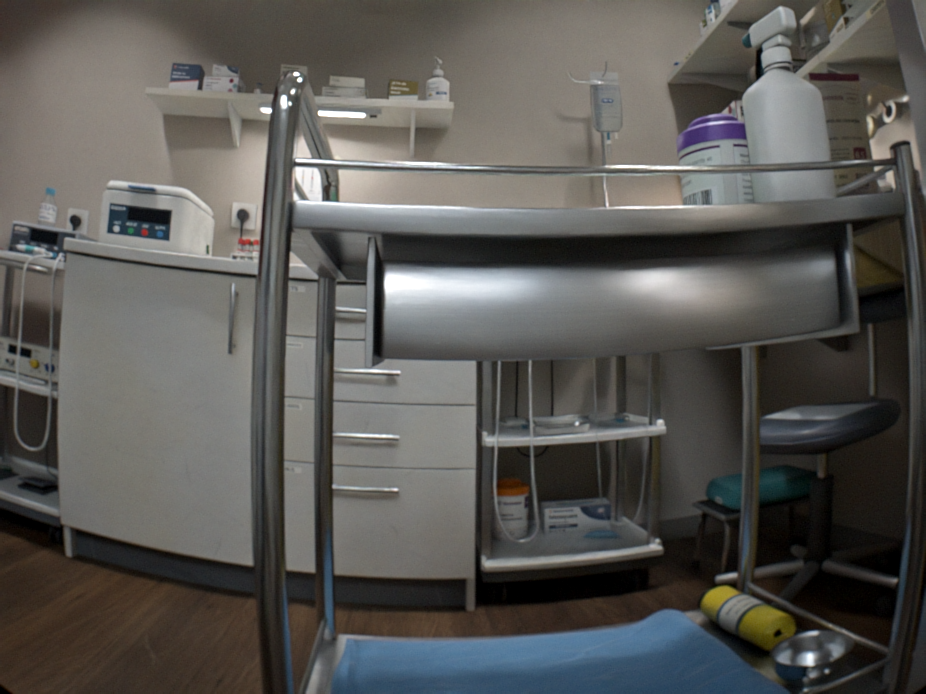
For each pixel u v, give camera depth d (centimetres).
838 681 34.8
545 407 192.2
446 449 142.2
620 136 231.3
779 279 54.8
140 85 224.6
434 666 56.2
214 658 84.6
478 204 218.2
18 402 172.8
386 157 222.2
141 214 168.1
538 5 249.6
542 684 50.7
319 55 234.9
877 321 131.2
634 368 198.8
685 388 196.5
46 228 174.1
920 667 31.1
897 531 109.9
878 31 126.7
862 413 106.4
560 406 192.6
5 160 207.4
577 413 191.9
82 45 228.5
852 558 103.3
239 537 127.3
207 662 82.2
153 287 151.5
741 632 54.4
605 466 184.7
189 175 213.5
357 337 152.0
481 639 65.4
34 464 159.9
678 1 255.4
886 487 120.4
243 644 93.9
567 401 193.4
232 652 89.1
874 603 88.9
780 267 55.3
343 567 126.8
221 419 139.9
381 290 52.7
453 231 51.8
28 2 233.5
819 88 125.3
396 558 129.1
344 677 51.8
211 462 134.9
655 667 51.8
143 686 66.3
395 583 130.5
